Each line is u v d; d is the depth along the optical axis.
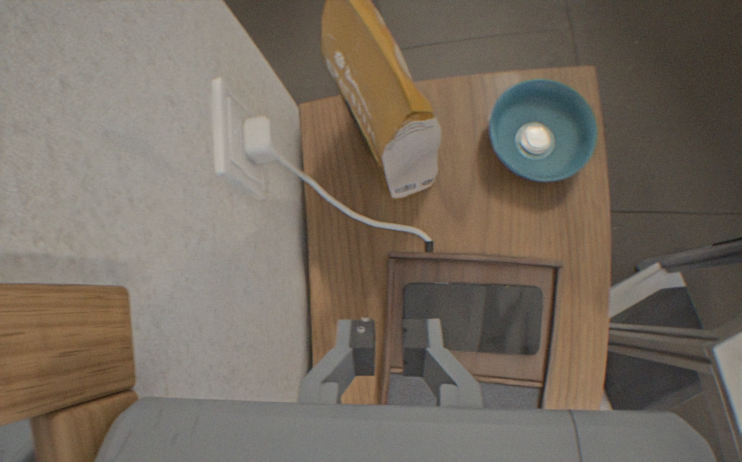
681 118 0.616
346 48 0.219
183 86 0.209
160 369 0.211
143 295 0.194
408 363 0.133
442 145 0.335
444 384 0.111
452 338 0.358
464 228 0.345
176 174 0.212
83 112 0.142
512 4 0.737
